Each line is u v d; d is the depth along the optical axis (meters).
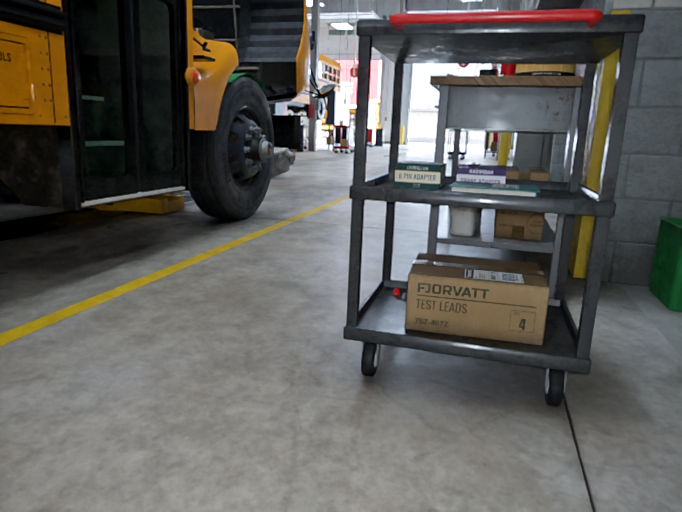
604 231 1.185
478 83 2.147
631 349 1.760
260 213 4.289
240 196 3.811
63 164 2.149
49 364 1.495
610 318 2.061
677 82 2.339
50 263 2.553
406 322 1.472
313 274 2.532
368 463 1.102
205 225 3.681
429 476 1.067
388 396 1.385
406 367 1.561
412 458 1.124
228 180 3.592
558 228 2.195
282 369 1.518
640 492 1.043
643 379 1.541
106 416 1.241
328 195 5.654
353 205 1.333
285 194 5.602
